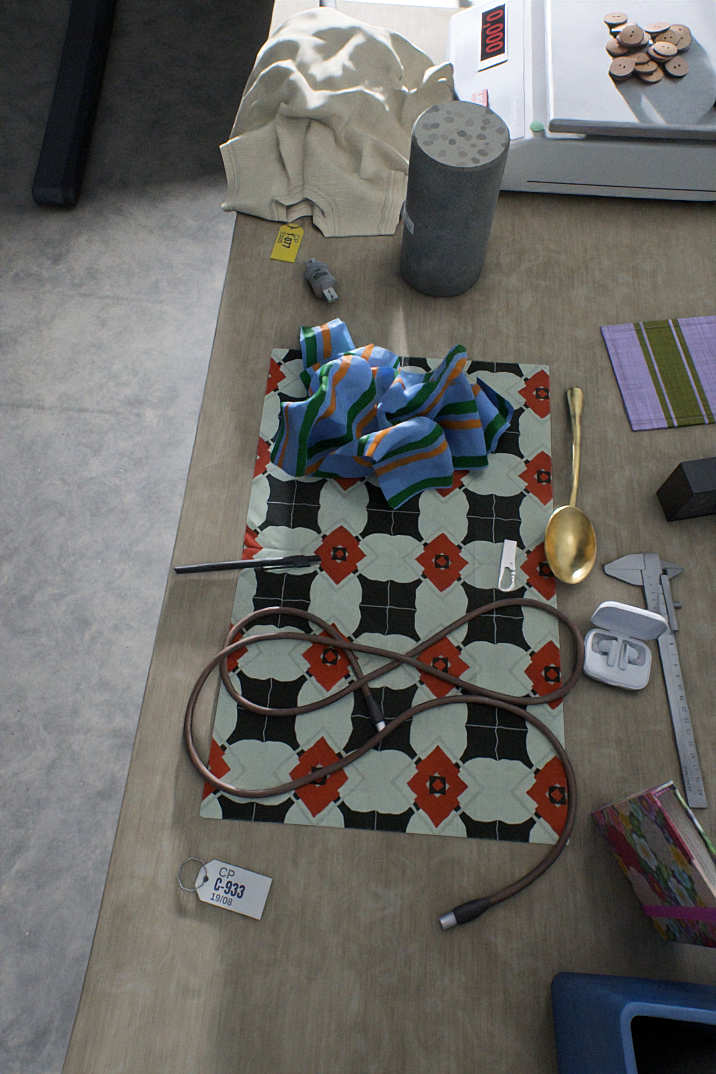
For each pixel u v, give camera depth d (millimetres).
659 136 889
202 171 2223
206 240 2111
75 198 2121
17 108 2307
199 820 658
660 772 685
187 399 1886
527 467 815
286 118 982
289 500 790
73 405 1870
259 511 784
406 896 637
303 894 636
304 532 775
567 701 709
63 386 1893
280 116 981
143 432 1842
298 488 797
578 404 839
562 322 901
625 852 625
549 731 689
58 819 1469
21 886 1421
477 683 712
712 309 914
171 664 714
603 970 619
